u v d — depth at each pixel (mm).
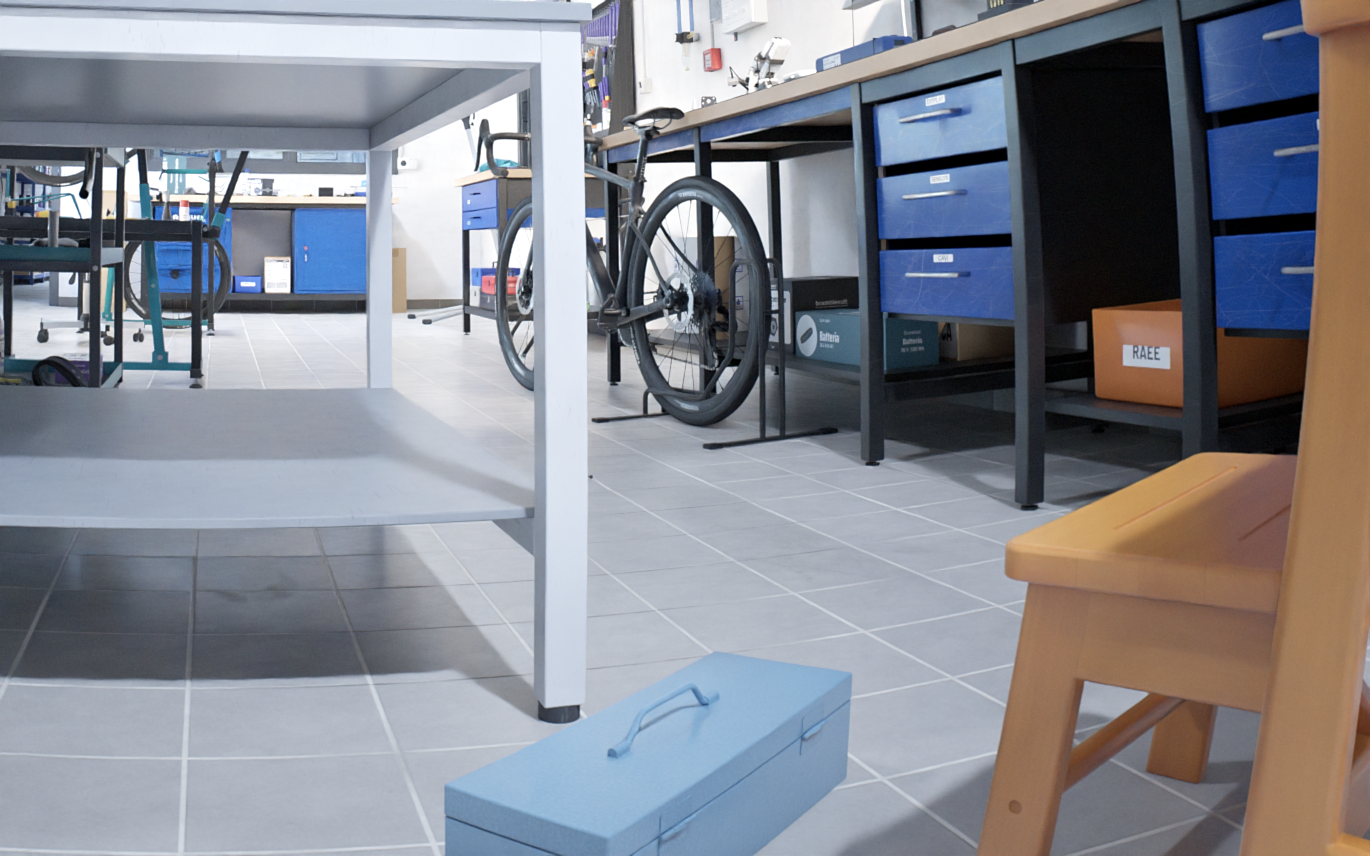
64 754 1039
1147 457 2208
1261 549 611
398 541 1992
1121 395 1824
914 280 2391
